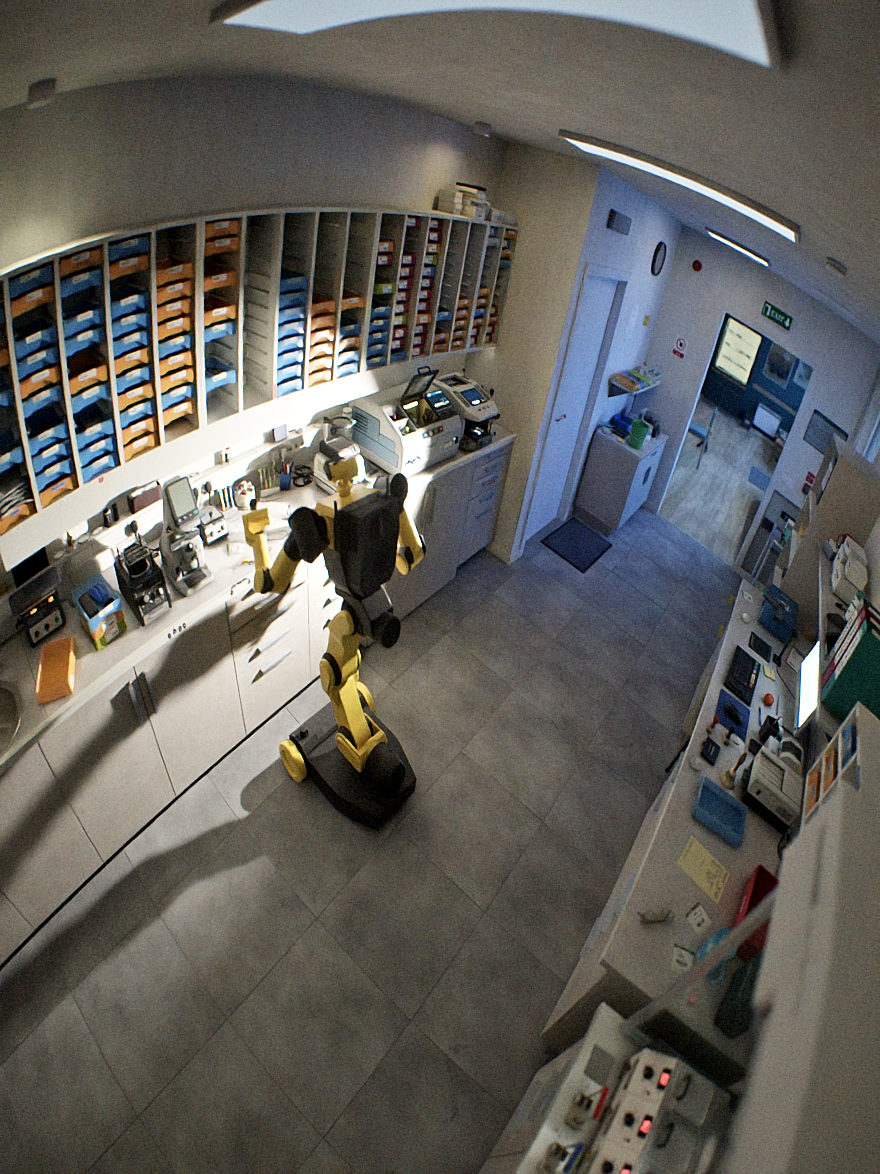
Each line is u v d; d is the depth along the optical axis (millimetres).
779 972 579
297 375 2241
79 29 377
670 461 5320
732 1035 1318
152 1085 1487
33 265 891
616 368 4385
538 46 800
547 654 3703
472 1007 2108
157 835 2181
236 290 1682
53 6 235
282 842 2377
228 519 2325
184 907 2018
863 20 206
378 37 890
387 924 2266
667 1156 949
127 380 1446
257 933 2063
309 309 2026
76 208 1049
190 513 1815
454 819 2708
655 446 4800
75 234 1105
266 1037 1794
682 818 1868
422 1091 1827
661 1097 1057
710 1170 931
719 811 1918
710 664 3427
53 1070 1311
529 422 3627
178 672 1964
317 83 1509
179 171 1328
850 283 1803
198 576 2002
